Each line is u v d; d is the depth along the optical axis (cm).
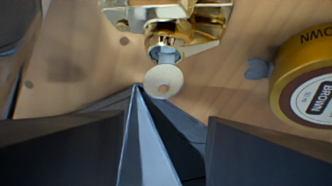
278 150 6.6
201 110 31.3
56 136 6.2
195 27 22.1
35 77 29.8
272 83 23.8
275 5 21.9
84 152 7.7
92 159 8.2
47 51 27.2
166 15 20.7
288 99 24.3
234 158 8.7
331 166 5.1
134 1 20.5
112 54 26.8
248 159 7.9
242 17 22.9
